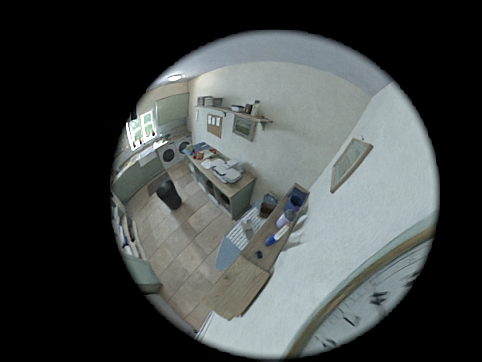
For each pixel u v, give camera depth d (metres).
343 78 0.354
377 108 0.234
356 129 0.554
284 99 0.803
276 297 0.225
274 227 0.703
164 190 1.155
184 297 0.627
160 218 1.261
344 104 0.554
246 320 0.176
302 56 0.269
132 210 0.768
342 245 0.186
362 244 0.131
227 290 0.287
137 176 0.946
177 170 2.148
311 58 0.261
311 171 1.193
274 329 0.091
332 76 0.401
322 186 0.743
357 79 0.244
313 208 0.619
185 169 2.289
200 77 0.782
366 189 0.210
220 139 1.666
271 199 1.484
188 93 1.147
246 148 1.495
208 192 2.082
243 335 0.089
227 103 1.102
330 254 0.203
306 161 1.153
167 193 1.202
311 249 0.307
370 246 0.109
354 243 0.154
